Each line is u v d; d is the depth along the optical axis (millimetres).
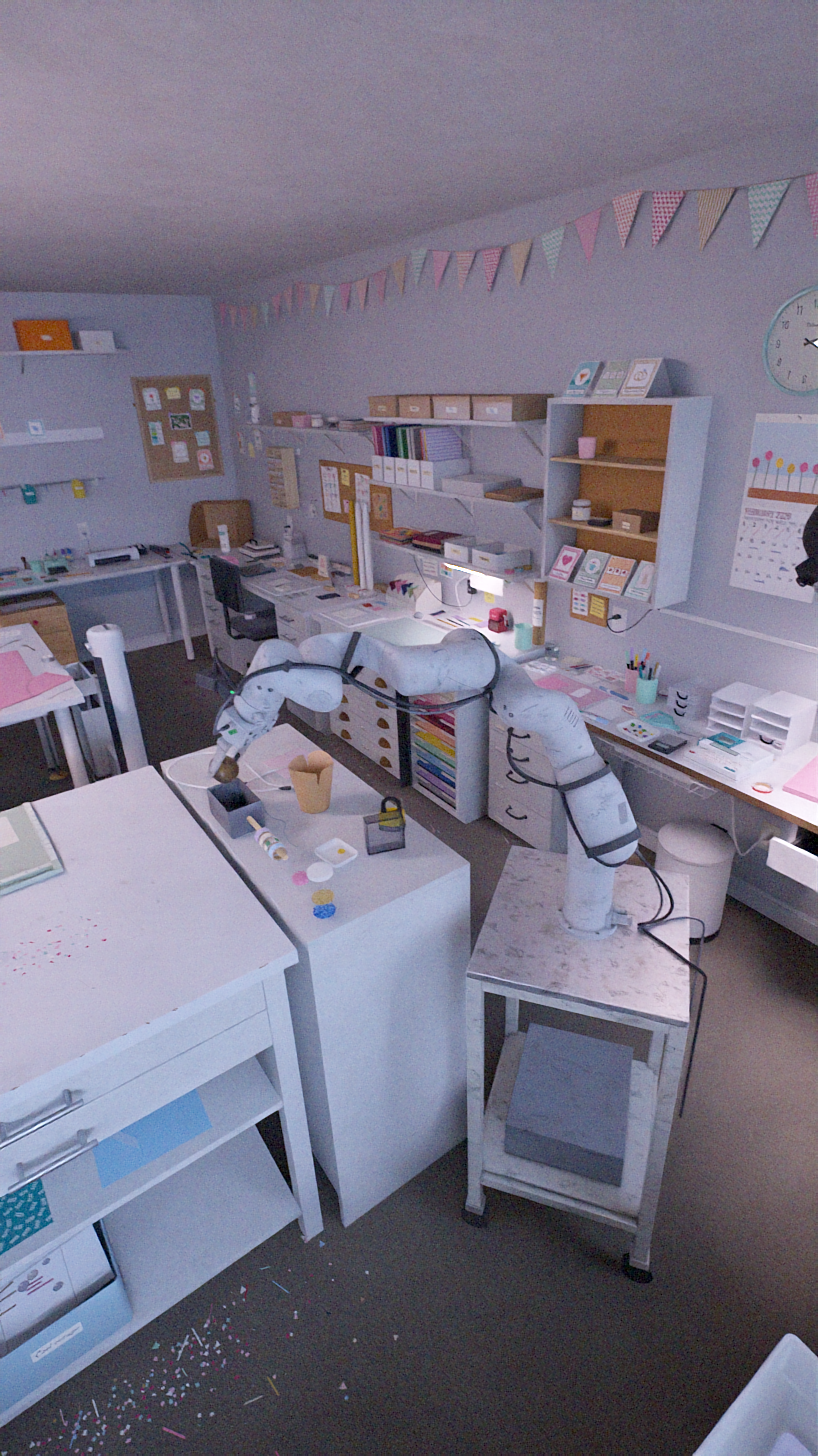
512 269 2818
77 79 1434
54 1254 1505
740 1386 1445
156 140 1811
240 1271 1666
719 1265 1640
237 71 1429
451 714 3052
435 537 3433
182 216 2644
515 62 1442
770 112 1797
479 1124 1562
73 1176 1381
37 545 4995
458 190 2436
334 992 1443
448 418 3031
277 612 4087
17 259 3368
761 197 2012
